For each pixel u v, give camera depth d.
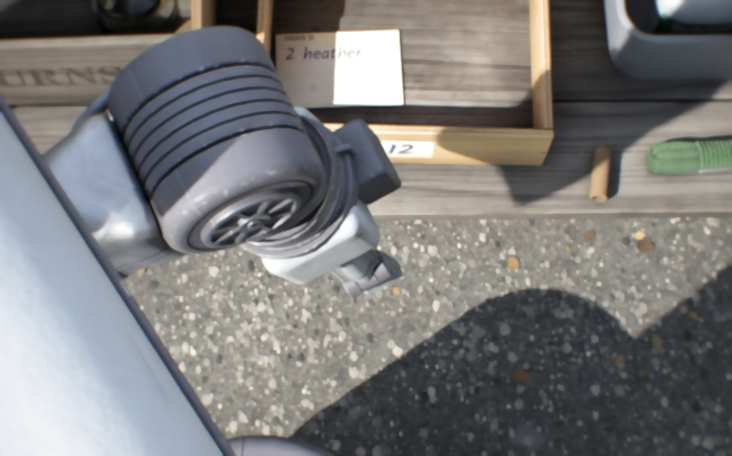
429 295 1.244
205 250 0.464
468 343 1.227
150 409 0.130
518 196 1.070
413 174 1.076
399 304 1.240
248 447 0.926
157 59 0.435
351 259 0.572
